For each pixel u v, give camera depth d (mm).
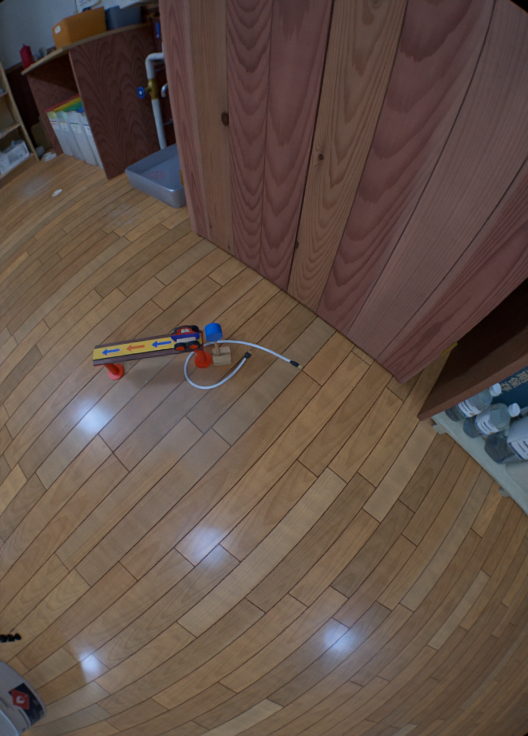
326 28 205
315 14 186
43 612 518
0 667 324
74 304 914
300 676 499
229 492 710
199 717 415
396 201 415
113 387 804
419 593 592
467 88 173
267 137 476
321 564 641
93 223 1083
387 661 503
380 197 432
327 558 647
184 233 1040
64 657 457
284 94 365
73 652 473
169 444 751
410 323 607
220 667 511
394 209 431
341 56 243
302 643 548
